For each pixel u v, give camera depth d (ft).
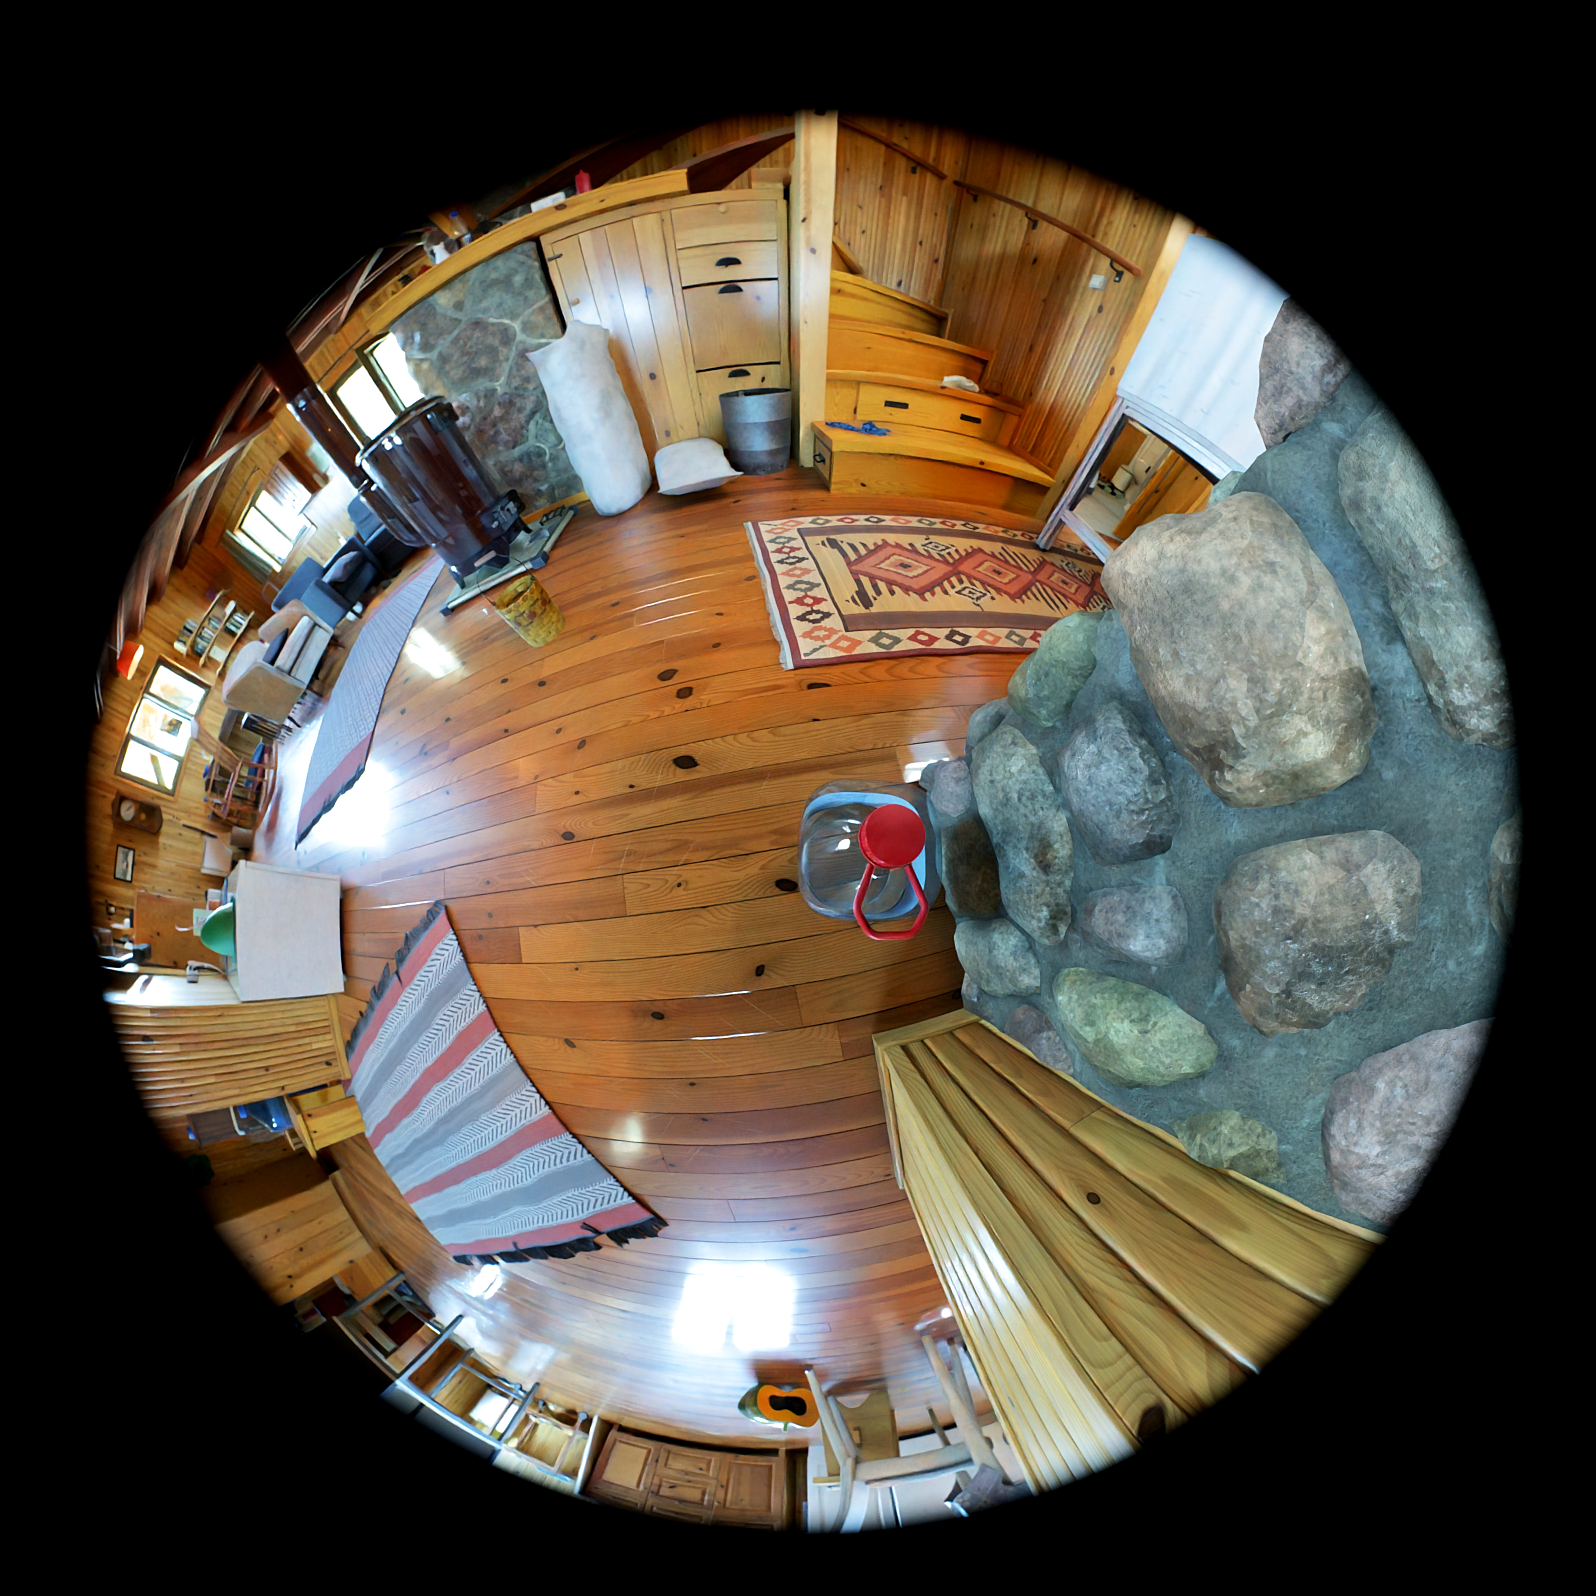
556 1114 1.410
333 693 2.544
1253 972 0.239
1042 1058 0.893
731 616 2.344
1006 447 2.695
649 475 2.979
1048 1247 0.232
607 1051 1.571
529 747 2.067
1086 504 3.736
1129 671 0.522
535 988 1.644
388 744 2.136
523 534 2.808
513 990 1.628
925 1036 1.488
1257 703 0.217
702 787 1.985
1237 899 0.300
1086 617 0.586
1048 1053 0.877
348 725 2.262
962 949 1.578
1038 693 0.820
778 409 2.215
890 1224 1.238
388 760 2.082
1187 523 0.209
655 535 2.738
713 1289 0.981
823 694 2.151
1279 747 0.199
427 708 2.227
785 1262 1.124
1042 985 1.006
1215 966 0.352
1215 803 0.372
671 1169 1.360
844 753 2.053
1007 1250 0.267
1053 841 0.894
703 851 1.890
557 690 2.193
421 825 1.902
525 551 2.640
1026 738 0.990
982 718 1.214
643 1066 1.559
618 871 1.853
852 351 1.620
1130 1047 0.502
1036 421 1.976
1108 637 0.551
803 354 1.553
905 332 1.327
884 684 2.180
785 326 1.327
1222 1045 0.283
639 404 2.087
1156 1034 0.439
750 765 2.021
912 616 2.349
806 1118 1.499
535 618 2.036
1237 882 0.309
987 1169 0.547
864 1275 1.063
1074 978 0.804
